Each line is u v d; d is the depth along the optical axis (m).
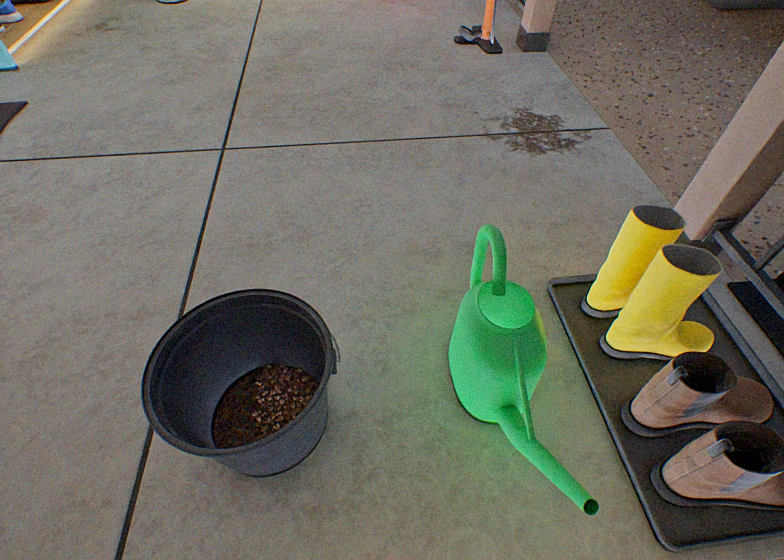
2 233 1.013
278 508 0.645
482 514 0.644
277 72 1.574
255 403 0.747
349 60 1.649
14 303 0.882
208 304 0.648
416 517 0.640
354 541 0.619
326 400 0.670
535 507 0.651
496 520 0.639
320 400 0.605
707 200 0.879
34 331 0.840
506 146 1.283
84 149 1.240
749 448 0.603
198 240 1.011
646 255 0.723
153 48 1.691
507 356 0.618
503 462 0.693
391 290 0.919
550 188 1.155
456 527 0.632
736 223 0.894
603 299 0.827
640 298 0.695
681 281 0.630
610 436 0.723
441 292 0.918
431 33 1.832
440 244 1.012
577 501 0.450
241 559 0.603
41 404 0.744
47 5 1.811
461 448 0.706
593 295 0.840
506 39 1.802
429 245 1.009
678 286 0.639
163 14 1.925
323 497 0.656
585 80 1.570
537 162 1.232
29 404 0.744
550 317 0.880
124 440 0.707
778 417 0.744
